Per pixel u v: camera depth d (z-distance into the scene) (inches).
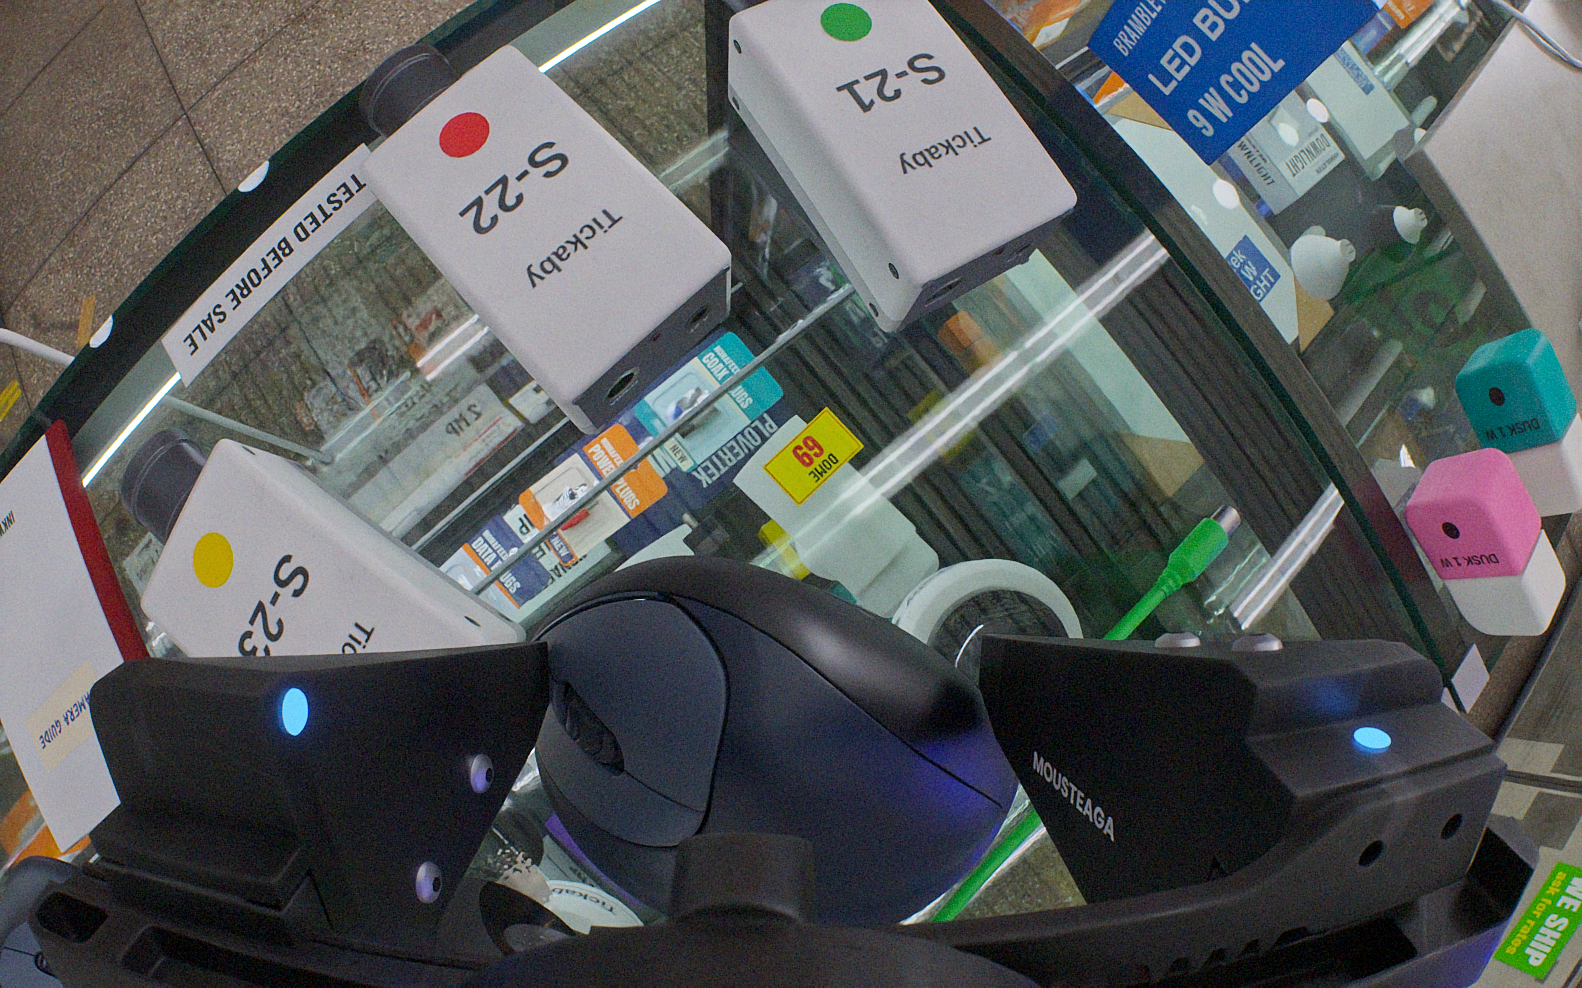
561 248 8.71
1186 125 11.25
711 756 4.77
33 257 47.15
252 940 2.65
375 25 50.65
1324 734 2.73
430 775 4.05
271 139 49.23
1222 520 10.49
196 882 2.62
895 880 5.69
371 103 9.42
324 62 50.12
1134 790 3.65
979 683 5.92
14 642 9.42
